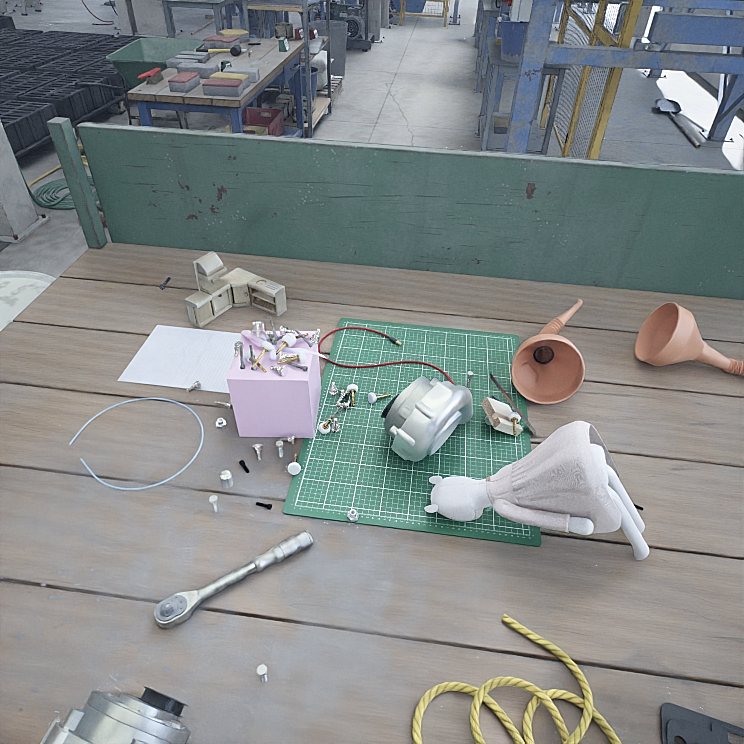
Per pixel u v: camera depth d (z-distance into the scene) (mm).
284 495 1018
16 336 1348
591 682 791
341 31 6110
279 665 796
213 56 3814
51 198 3907
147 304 1464
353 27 7447
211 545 938
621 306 1518
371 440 1120
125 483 1029
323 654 810
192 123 5195
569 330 1428
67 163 1509
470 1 11378
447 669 799
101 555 918
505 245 1553
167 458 1076
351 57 7371
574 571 920
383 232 1576
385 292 1538
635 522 941
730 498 1041
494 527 974
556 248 1539
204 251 1681
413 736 727
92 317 1414
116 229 1683
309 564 916
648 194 1414
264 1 4371
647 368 1321
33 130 4304
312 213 1567
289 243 1637
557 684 788
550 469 835
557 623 854
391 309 1484
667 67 2955
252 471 1057
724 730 744
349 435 1128
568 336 1408
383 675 790
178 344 1339
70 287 1514
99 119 5209
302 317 1439
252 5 4252
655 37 2877
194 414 1162
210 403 1193
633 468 1089
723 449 1133
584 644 831
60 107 4598
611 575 916
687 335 1226
